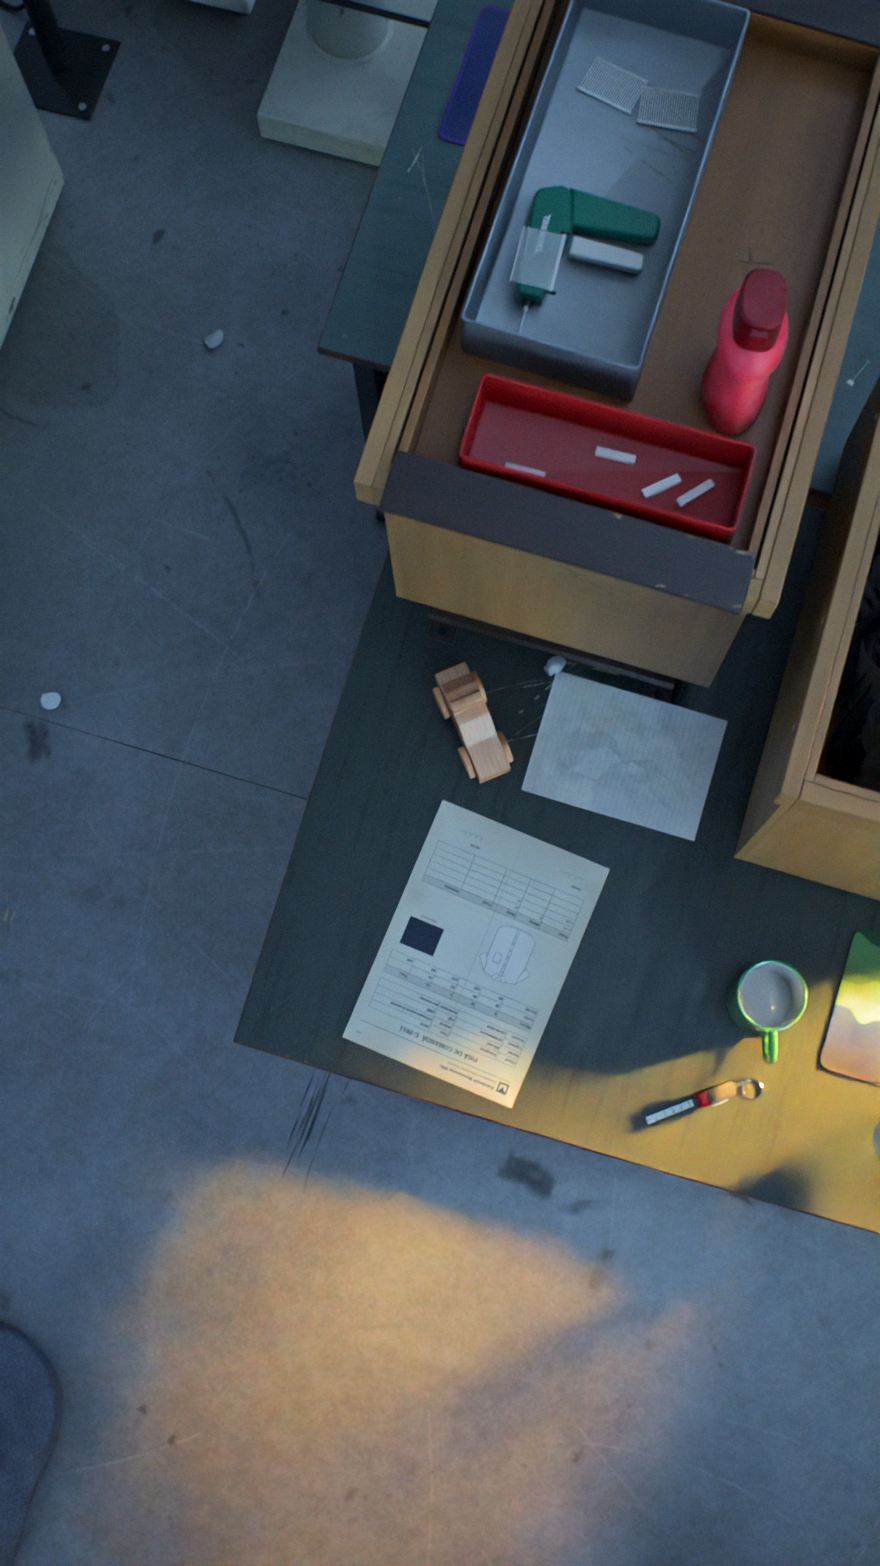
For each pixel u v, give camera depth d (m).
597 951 2.376
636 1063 2.353
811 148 1.973
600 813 2.403
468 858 2.396
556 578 2.045
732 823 2.399
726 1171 2.330
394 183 2.545
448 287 1.908
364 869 2.397
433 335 1.905
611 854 2.395
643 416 1.858
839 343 1.884
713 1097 2.298
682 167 1.967
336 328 2.512
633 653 2.242
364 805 2.410
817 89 1.984
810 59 1.990
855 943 2.369
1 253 3.176
